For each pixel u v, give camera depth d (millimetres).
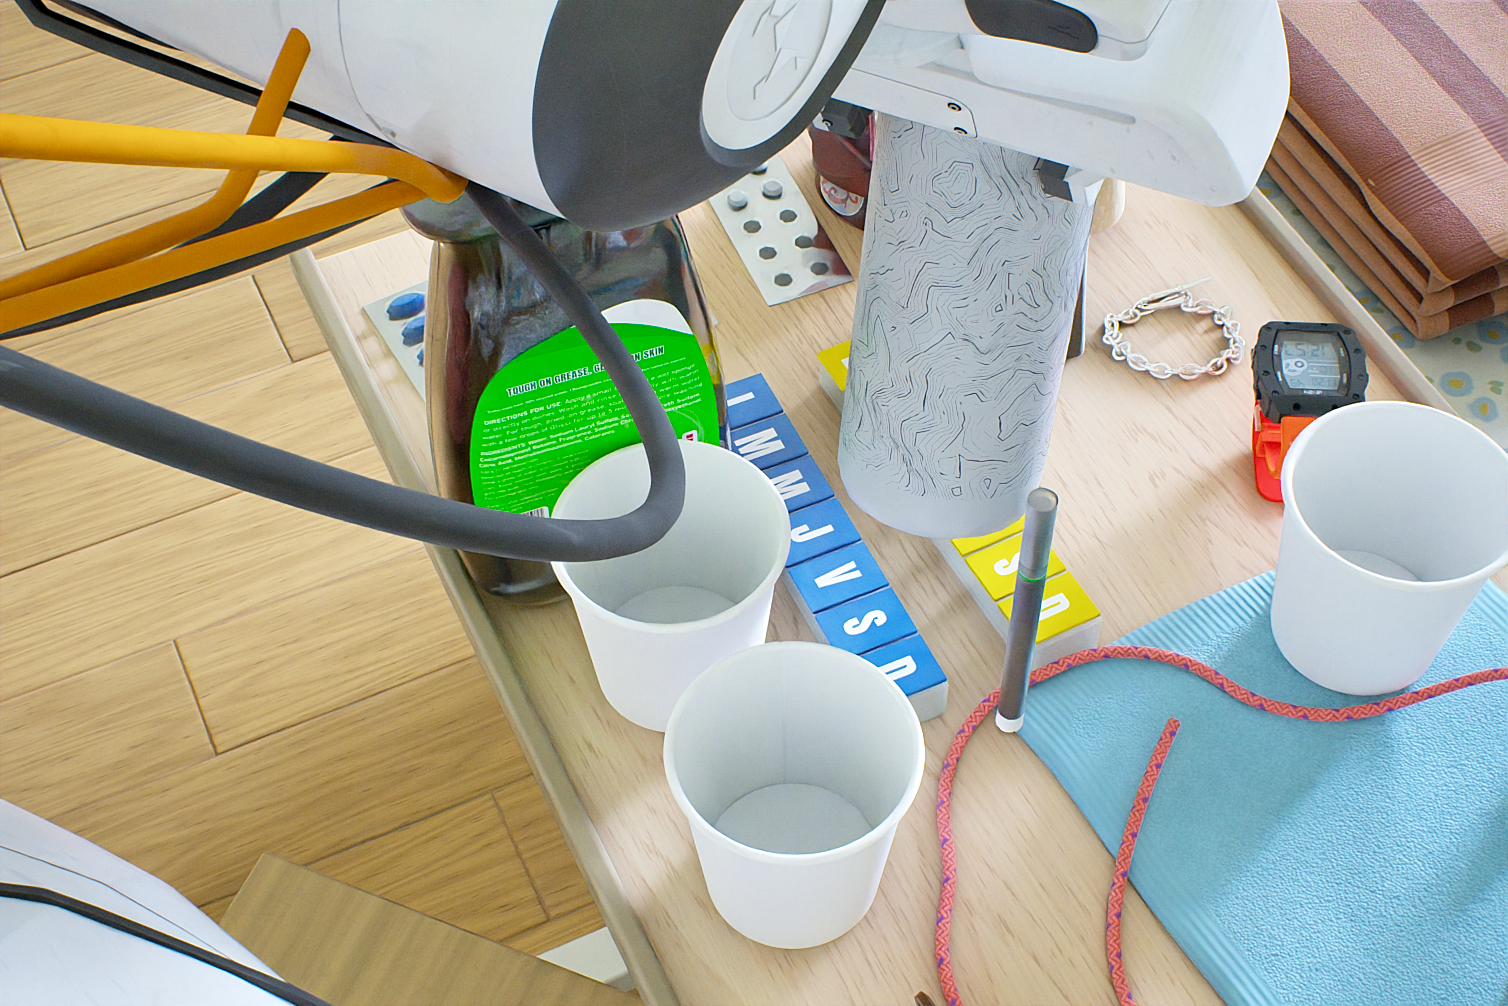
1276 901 756
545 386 743
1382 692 803
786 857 676
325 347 1944
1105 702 805
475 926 1596
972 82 571
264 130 409
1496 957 742
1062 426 890
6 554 1810
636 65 381
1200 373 903
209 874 1626
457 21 384
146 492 1847
